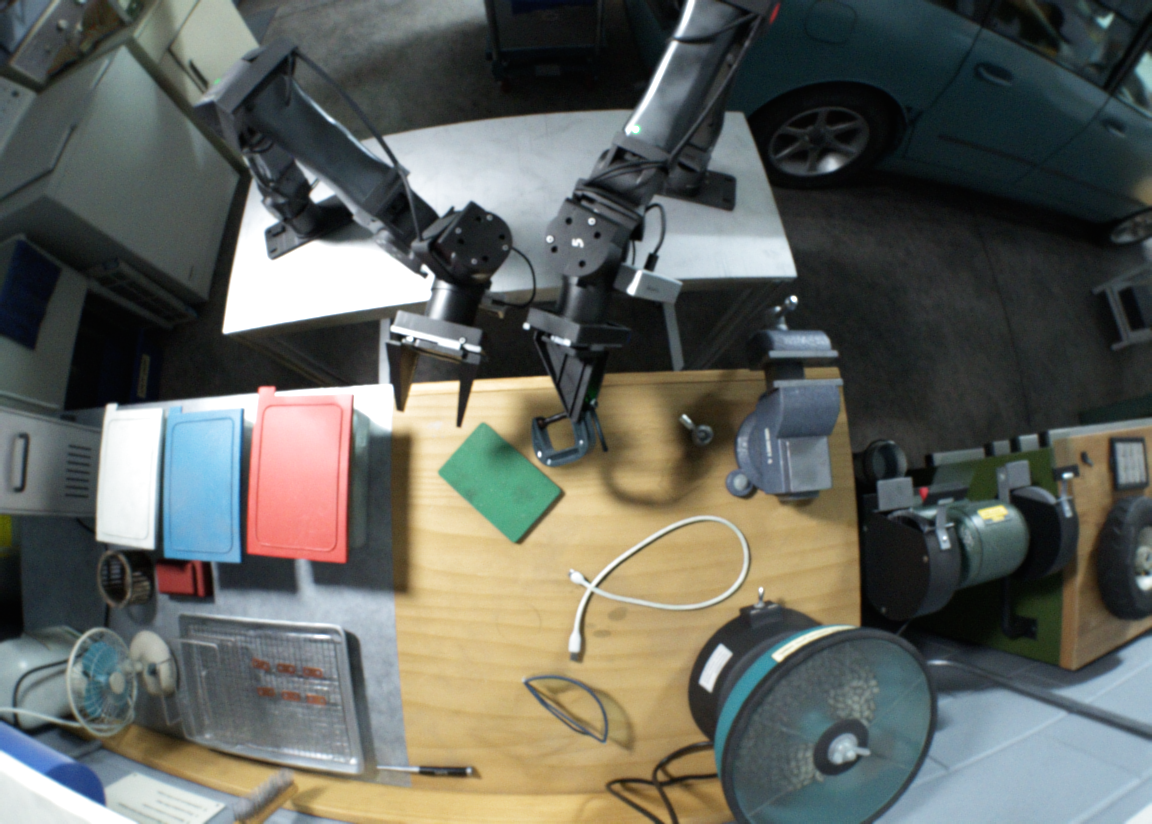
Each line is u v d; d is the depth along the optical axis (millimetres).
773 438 576
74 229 1011
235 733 554
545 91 1874
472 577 630
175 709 586
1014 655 706
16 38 861
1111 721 352
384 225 443
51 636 540
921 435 1536
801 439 561
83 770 270
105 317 1534
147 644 586
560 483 652
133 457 574
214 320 1701
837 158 1550
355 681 602
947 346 1602
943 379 1576
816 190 1747
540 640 611
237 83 311
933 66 959
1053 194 1387
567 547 635
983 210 1738
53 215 914
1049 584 615
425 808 515
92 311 1463
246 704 589
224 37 1422
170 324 1662
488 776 571
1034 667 620
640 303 1656
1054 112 950
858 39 946
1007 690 584
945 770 444
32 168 824
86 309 1437
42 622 611
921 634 1018
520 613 619
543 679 600
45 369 1015
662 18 1220
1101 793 253
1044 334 1604
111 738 502
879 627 1166
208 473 567
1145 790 218
